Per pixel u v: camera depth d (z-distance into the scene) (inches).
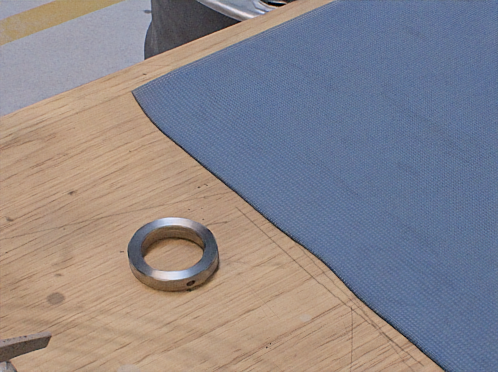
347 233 28.59
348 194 29.53
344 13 35.00
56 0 88.78
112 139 30.94
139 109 31.85
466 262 27.97
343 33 34.33
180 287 27.05
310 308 27.00
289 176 29.96
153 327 26.46
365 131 31.24
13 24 86.45
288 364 25.83
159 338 26.24
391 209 29.17
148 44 55.30
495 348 26.17
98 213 28.97
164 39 50.48
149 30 56.20
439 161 30.49
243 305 27.00
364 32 34.40
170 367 25.67
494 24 34.88
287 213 29.05
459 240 28.47
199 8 45.71
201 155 30.48
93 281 27.38
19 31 85.87
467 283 27.51
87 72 82.74
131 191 29.57
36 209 29.01
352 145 30.82
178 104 31.90
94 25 86.71
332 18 34.80
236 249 28.25
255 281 27.54
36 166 30.11
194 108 31.80
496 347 26.19
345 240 28.43
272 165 30.24
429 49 33.90
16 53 84.03
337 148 30.72
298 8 35.43
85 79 82.18
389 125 31.45
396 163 30.38
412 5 35.45
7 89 81.13
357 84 32.65
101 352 25.91
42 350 25.90
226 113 31.65
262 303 27.06
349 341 26.35
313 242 28.39
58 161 30.27
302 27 34.42
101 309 26.79
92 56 84.06
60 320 26.52
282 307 27.00
